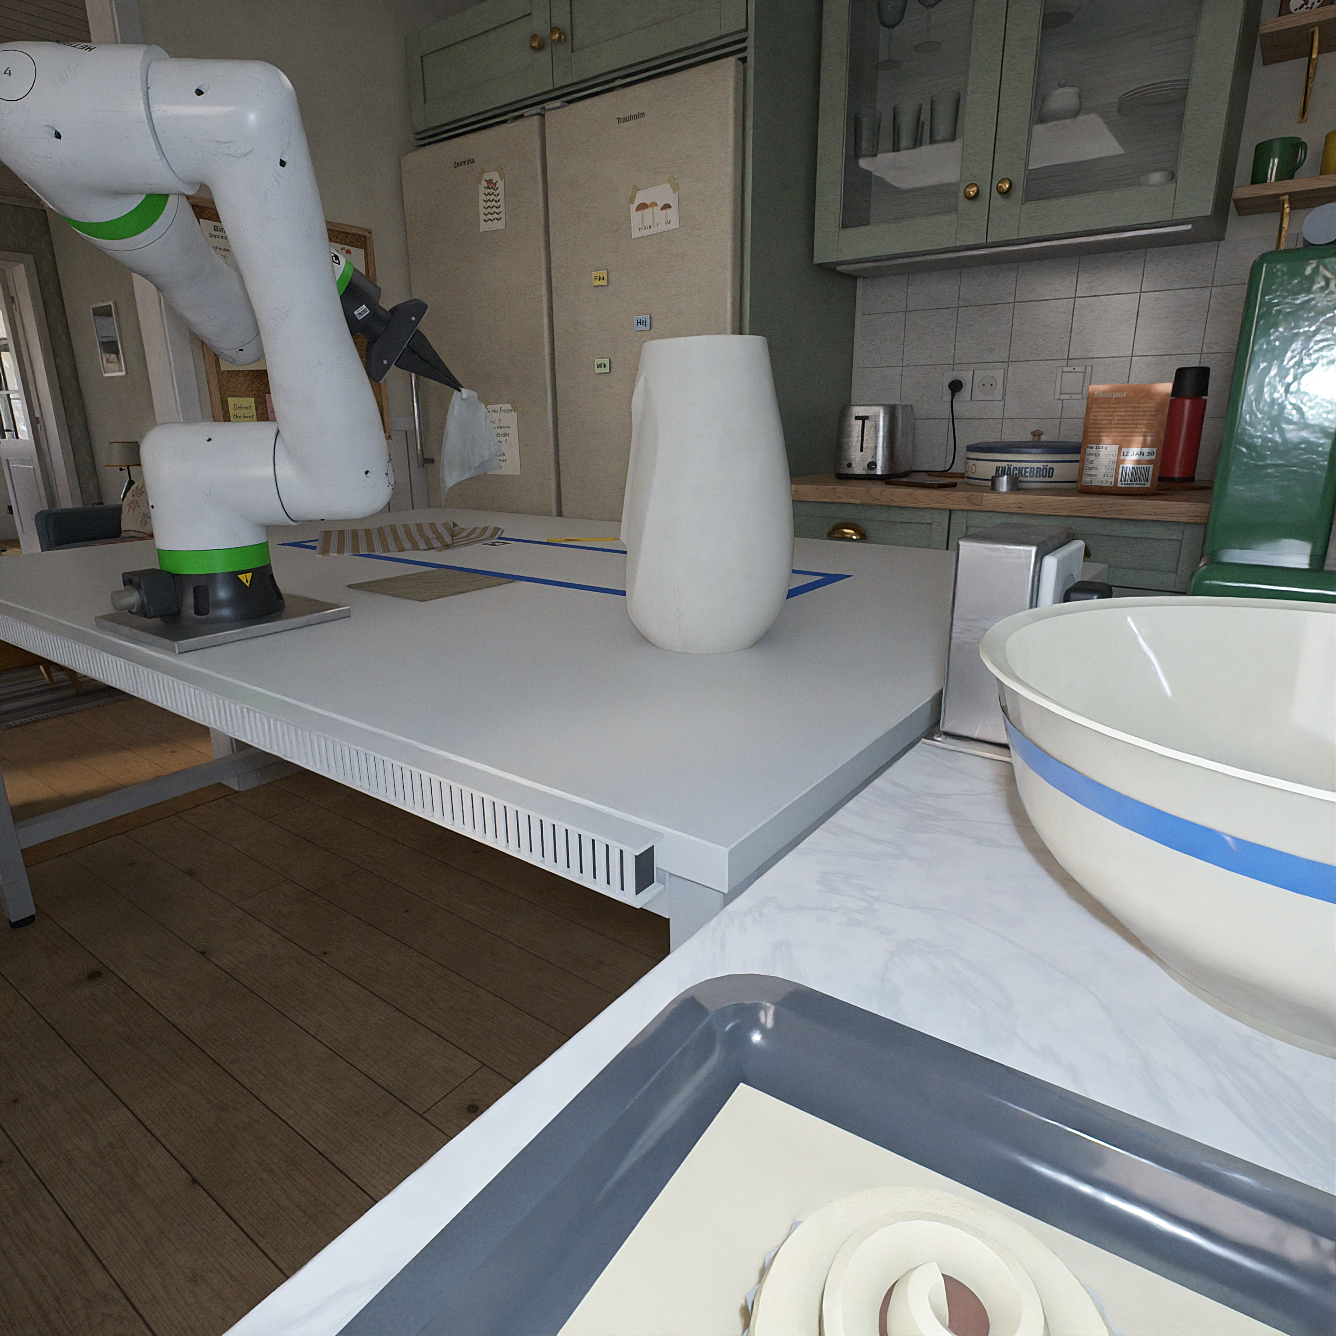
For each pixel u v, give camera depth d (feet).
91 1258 3.669
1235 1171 0.719
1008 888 1.269
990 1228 0.616
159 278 3.329
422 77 8.263
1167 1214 0.718
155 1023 5.093
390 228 8.601
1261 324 1.777
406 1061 4.773
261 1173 4.074
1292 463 1.800
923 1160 0.794
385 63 8.276
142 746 9.411
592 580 4.721
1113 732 0.818
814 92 7.035
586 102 7.036
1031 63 6.043
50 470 19.769
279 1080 4.645
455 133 8.236
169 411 7.315
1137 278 6.834
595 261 7.347
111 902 6.375
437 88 8.206
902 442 7.237
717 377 2.932
